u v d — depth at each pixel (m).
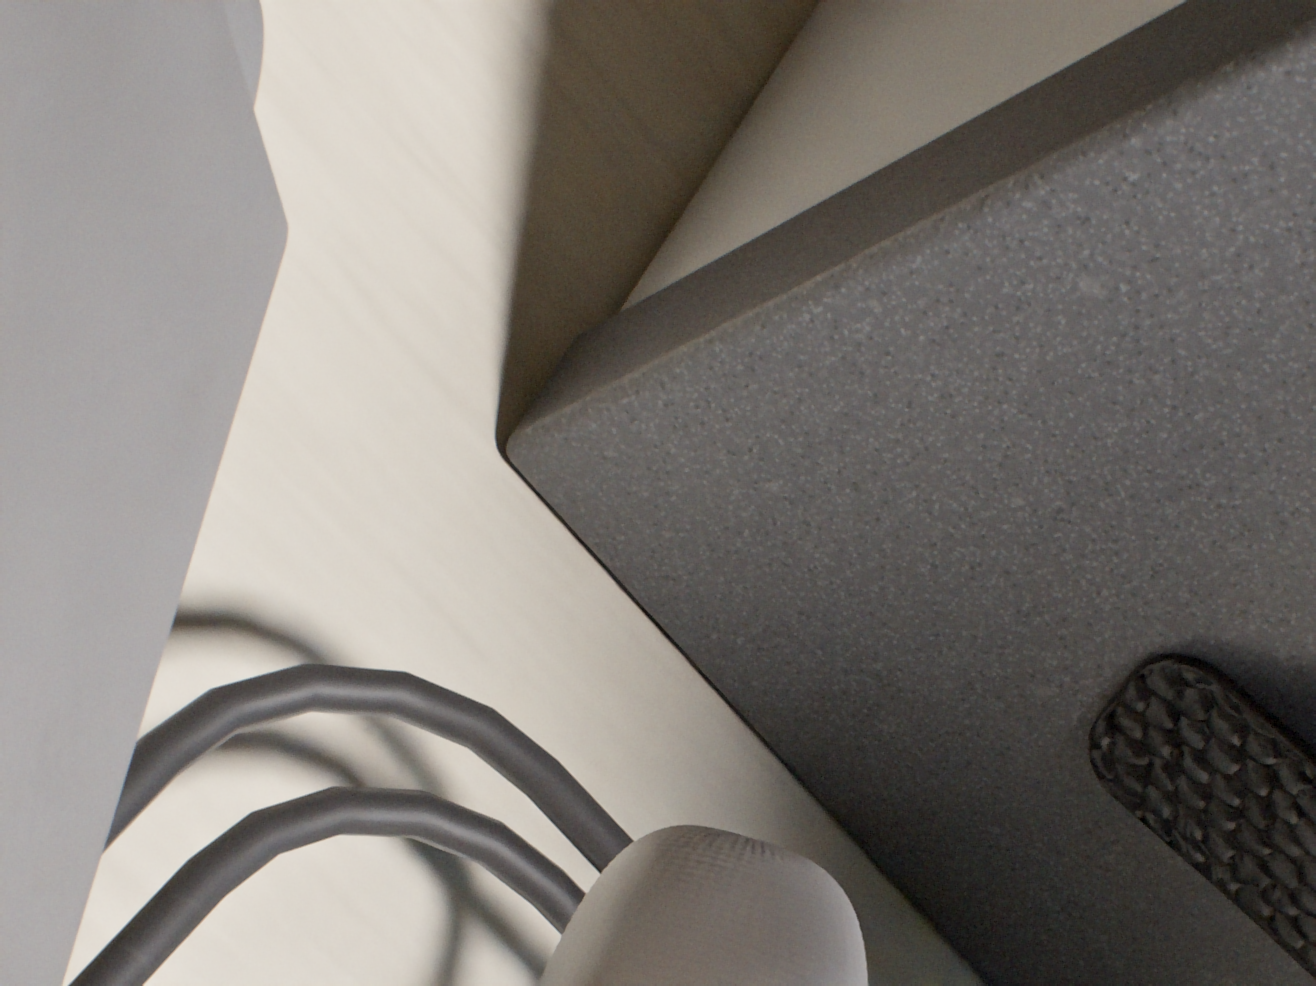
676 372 0.311
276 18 0.323
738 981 0.146
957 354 0.292
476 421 0.335
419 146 0.338
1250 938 0.359
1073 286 0.278
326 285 0.319
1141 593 0.312
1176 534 0.302
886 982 0.376
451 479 0.329
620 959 0.146
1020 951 0.381
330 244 0.322
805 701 0.352
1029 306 0.283
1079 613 0.319
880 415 0.304
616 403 0.319
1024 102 0.288
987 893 0.373
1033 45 0.316
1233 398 0.283
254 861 0.256
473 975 0.313
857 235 0.294
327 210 0.322
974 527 0.313
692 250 0.355
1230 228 0.265
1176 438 0.290
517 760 0.271
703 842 0.160
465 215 0.342
